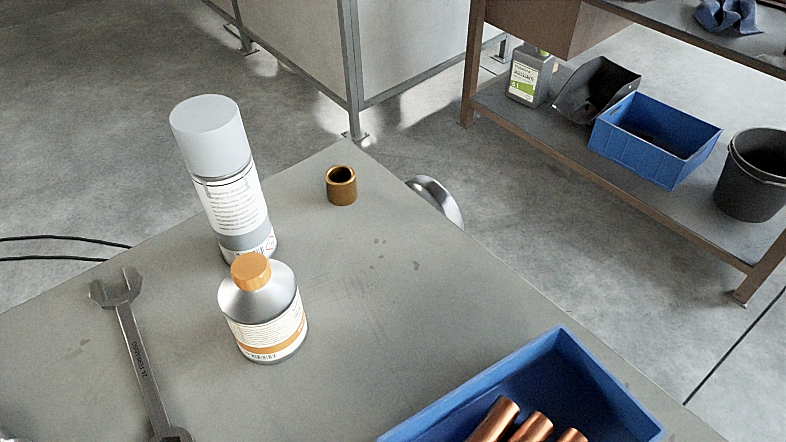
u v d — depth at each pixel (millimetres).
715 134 2187
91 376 544
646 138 2425
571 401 514
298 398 523
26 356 561
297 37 2770
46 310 599
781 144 2065
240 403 520
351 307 593
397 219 682
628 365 540
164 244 661
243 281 476
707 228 2068
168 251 653
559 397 516
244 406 518
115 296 610
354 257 641
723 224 2081
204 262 640
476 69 2594
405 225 675
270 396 525
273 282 501
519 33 2297
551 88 2731
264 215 600
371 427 502
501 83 2771
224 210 556
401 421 505
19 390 536
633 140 2206
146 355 552
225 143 501
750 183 1955
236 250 605
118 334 576
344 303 596
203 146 494
